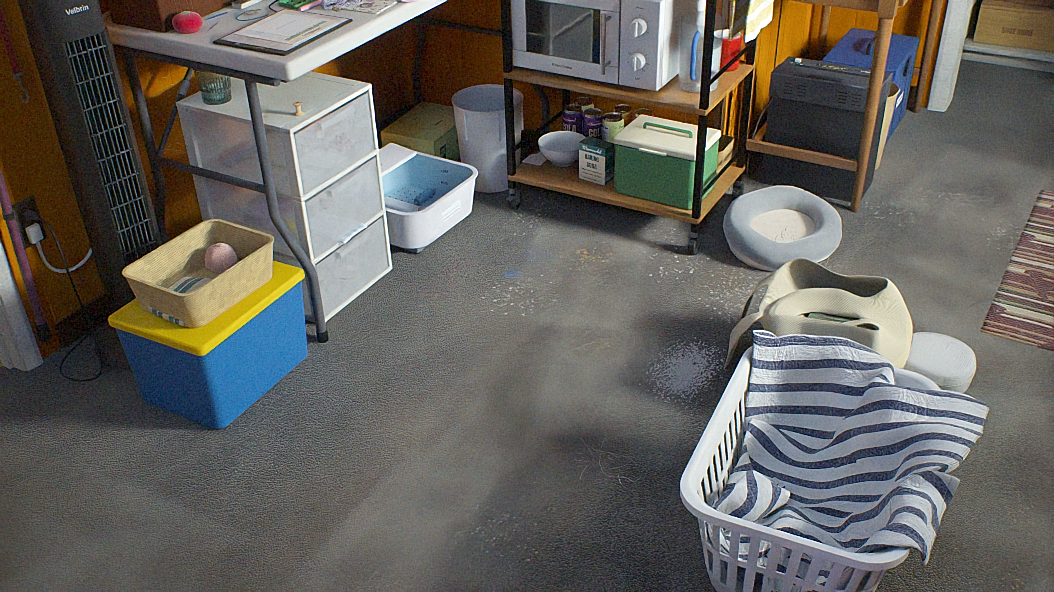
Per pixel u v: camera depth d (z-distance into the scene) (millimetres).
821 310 2387
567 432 2297
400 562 1993
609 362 2507
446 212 2964
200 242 2429
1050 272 2785
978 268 2818
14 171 2375
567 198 3216
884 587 1912
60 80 2181
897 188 3216
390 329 2647
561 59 2833
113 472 2226
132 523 2098
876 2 2766
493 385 2444
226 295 2272
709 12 2529
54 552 2037
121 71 2564
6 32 2237
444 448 2263
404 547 2025
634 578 1945
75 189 2377
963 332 2573
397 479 2185
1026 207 3094
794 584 1846
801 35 3680
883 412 1929
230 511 2119
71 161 2321
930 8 3493
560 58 2833
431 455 2245
